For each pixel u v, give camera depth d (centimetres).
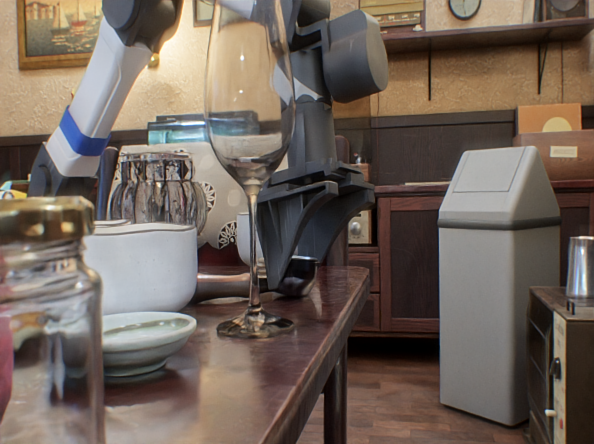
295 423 37.0
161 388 38.1
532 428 213.3
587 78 329.3
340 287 74.5
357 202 69.6
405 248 307.5
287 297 68.7
